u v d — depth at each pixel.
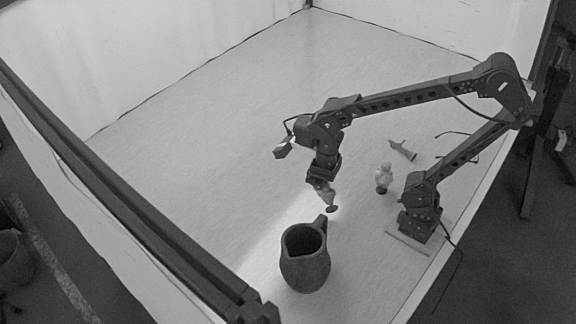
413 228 1.059
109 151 1.448
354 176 1.285
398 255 1.070
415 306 0.963
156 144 1.456
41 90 1.264
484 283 1.891
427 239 1.074
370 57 1.791
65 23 1.221
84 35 1.303
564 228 2.064
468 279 1.919
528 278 1.876
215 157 1.386
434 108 1.507
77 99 1.397
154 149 1.437
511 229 2.104
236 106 1.585
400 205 1.190
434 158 1.319
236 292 0.297
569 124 2.705
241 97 1.626
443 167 0.908
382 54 1.806
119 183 0.383
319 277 0.945
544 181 2.330
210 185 1.295
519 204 2.222
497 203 2.243
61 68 1.283
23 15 1.080
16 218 2.374
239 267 1.076
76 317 1.873
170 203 1.250
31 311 1.887
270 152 1.387
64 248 2.193
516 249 2.009
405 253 1.072
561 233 2.043
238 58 1.852
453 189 1.219
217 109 1.580
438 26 1.788
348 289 1.010
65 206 0.935
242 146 1.417
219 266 0.312
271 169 1.329
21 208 2.437
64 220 2.348
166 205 1.245
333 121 0.909
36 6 1.099
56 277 2.049
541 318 1.709
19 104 0.512
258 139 1.438
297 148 1.061
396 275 1.027
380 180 1.176
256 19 1.984
